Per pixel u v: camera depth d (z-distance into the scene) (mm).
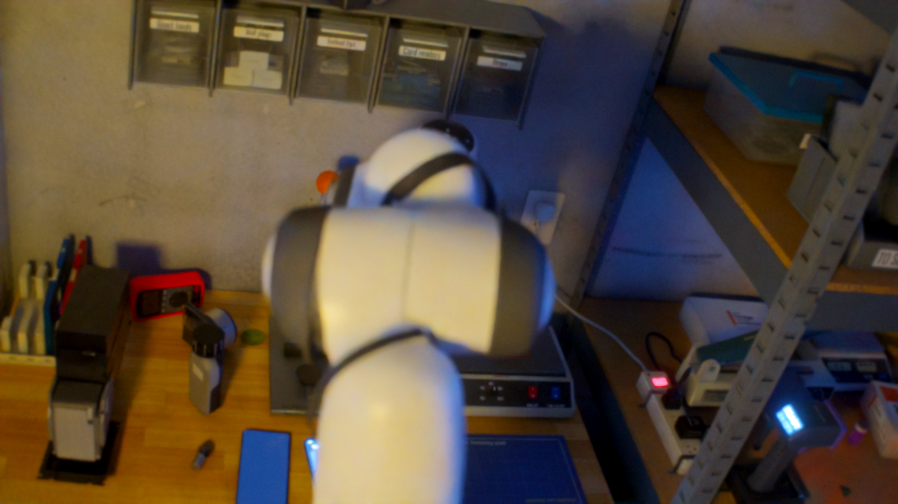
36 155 1461
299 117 1519
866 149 1005
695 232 1821
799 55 1624
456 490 635
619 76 1585
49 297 1379
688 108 1524
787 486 1460
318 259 640
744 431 1253
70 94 1413
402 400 587
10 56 1355
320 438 624
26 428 1293
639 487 1496
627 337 1764
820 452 1585
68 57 1377
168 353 1508
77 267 1459
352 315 635
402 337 619
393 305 636
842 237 1074
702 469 1303
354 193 862
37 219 1530
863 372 1771
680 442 1483
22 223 1529
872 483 1539
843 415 1694
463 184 723
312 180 1593
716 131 1465
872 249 1152
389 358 605
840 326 1170
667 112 1509
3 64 1359
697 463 1318
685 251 1845
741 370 1229
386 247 641
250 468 1328
